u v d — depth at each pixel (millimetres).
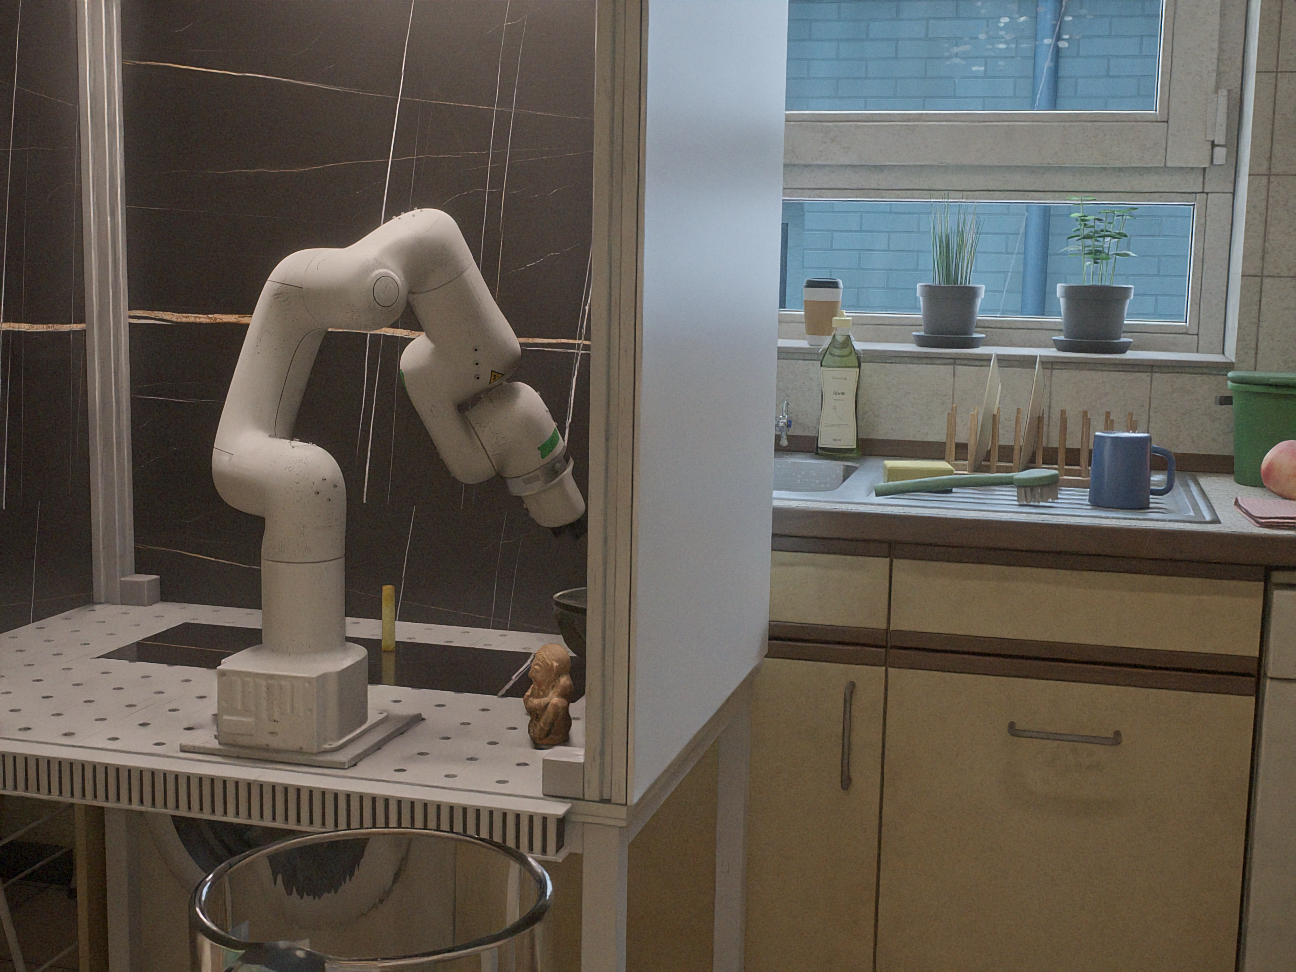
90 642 2012
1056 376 2590
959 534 2062
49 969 2797
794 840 2191
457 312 1676
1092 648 2060
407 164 2070
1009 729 2067
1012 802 2112
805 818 2183
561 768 1473
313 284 1624
